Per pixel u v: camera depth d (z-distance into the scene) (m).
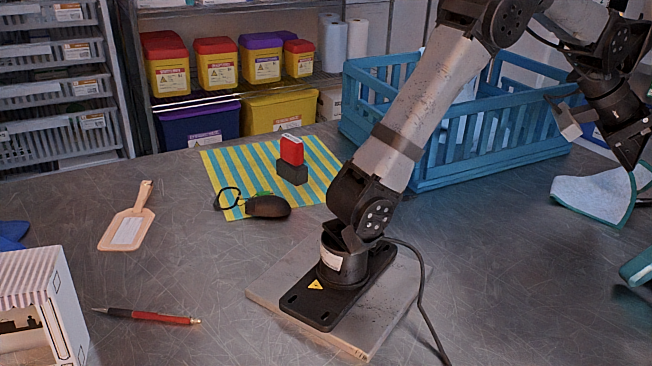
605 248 0.740
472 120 0.833
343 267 0.594
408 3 3.179
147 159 0.934
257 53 2.340
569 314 0.617
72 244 0.704
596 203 0.844
